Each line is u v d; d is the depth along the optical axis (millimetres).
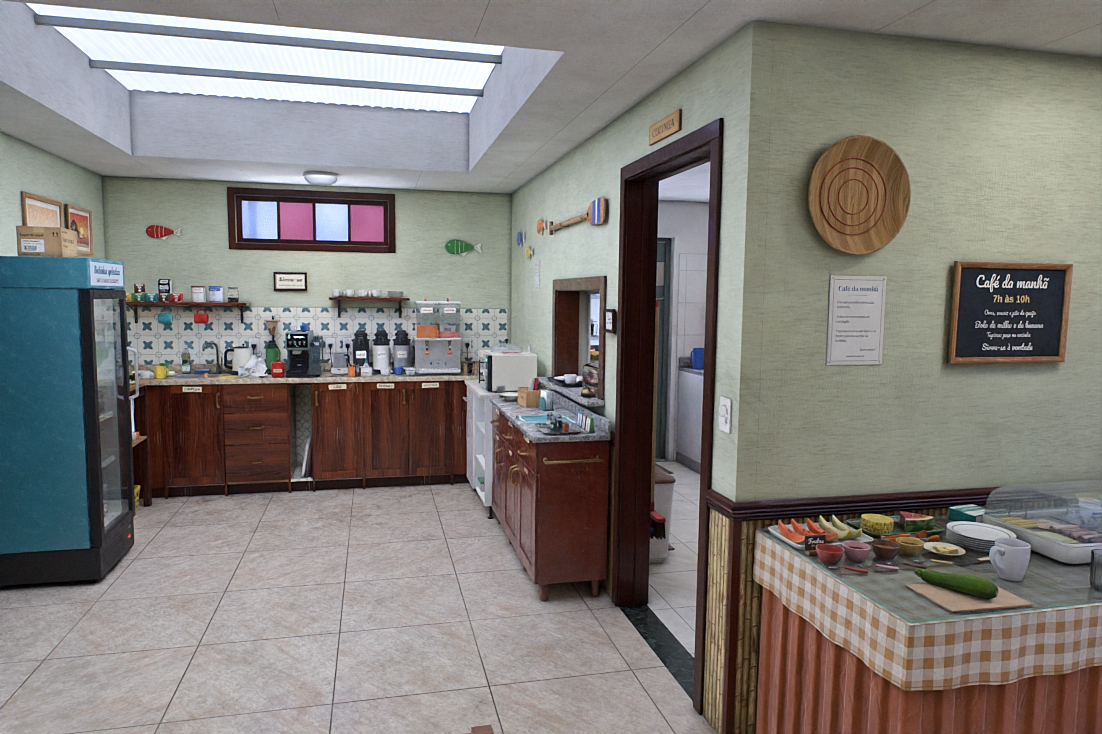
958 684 1798
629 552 3642
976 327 2595
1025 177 2603
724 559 2532
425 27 2405
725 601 2529
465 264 6296
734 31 2409
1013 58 2544
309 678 2946
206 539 4585
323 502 5424
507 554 4380
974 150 2543
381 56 4014
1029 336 2652
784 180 2387
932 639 1769
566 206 4553
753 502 2464
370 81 4382
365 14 2299
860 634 1931
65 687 2859
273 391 5548
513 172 5225
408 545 4517
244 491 5636
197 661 3072
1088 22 2297
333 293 5871
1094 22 2296
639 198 3477
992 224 2590
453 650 3192
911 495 2598
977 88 2522
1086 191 2670
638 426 3576
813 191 2380
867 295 2497
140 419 5201
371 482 5854
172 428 5416
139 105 4722
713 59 2580
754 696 2547
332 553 4364
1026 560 1999
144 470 5240
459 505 5386
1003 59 2535
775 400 2458
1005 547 2010
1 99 3378
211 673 2976
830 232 2426
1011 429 2695
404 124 5111
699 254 6776
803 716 2237
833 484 2542
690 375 6579
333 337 6093
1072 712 1915
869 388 2538
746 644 2519
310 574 4034
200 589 3814
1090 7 2179
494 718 2683
